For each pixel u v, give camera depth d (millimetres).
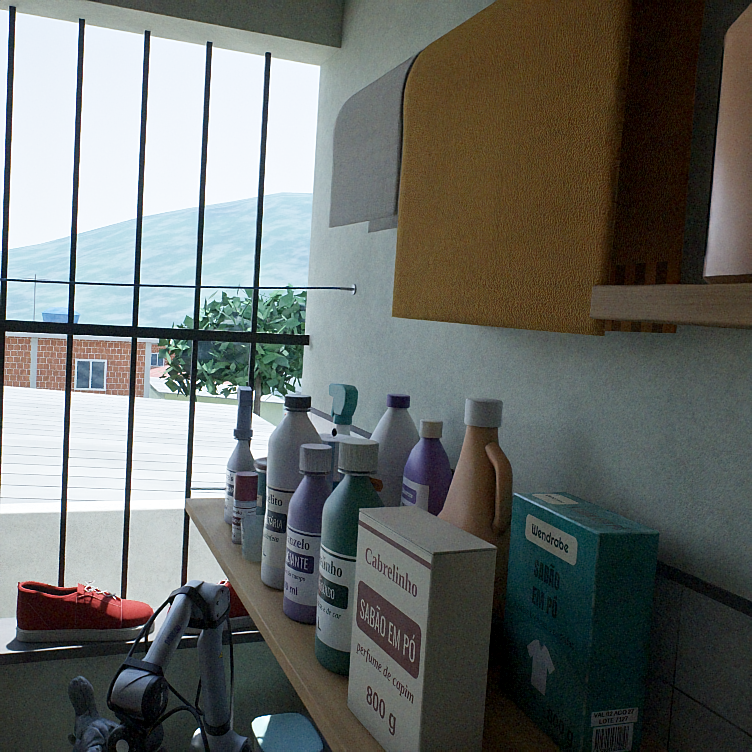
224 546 1343
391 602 740
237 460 1465
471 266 957
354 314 1637
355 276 1639
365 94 1328
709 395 748
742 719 701
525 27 860
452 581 686
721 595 723
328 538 900
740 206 421
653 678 804
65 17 1685
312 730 1703
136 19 1670
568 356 955
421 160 1095
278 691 1850
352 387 1450
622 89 714
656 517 808
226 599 1506
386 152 1220
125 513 1804
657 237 775
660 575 800
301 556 1027
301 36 1739
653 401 818
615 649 737
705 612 744
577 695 743
